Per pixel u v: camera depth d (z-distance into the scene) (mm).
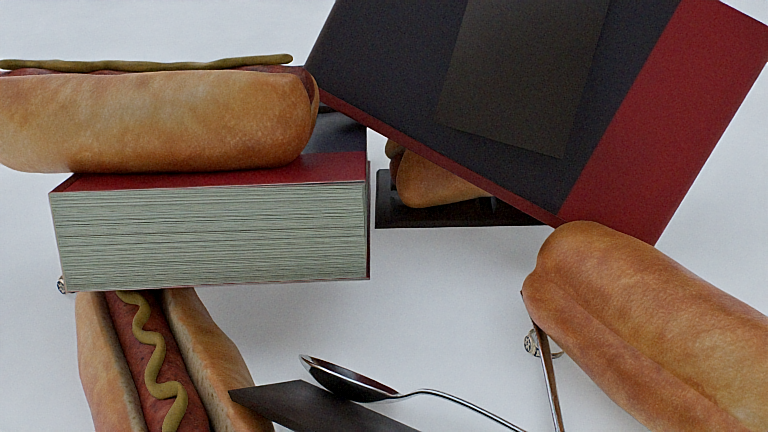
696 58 383
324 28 406
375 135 565
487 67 383
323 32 407
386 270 441
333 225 340
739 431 298
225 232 340
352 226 340
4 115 334
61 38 728
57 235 339
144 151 336
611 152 394
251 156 344
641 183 395
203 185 334
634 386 328
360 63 406
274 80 336
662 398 319
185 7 783
